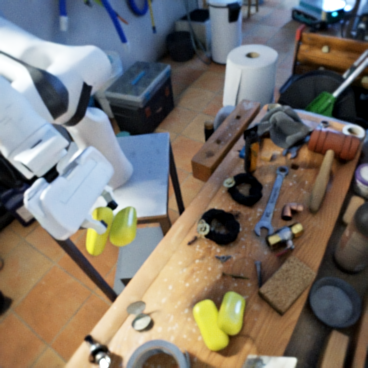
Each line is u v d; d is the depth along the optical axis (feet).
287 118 2.817
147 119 7.323
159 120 7.879
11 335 4.636
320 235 2.173
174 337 1.816
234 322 1.652
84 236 5.792
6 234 6.025
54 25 6.781
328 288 2.044
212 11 8.688
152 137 3.492
